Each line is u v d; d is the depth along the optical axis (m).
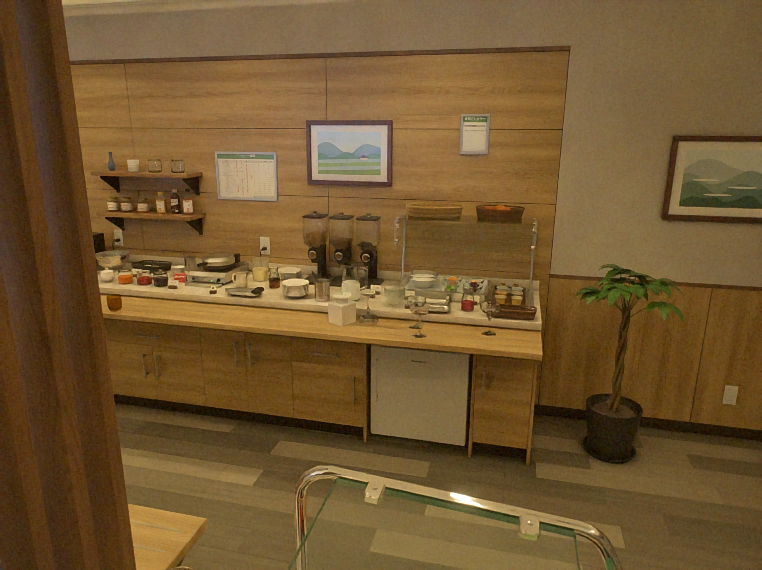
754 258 3.171
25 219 0.959
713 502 2.853
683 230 3.224
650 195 3.220
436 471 3.103
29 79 1.007
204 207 3.943
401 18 3.306
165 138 3.881
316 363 3.332
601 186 3.272
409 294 3.298
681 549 2.534
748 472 3.103
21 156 0.932
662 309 2.831
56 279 1.107
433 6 3.247
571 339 3.544
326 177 3.655
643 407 3.542
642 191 3.225
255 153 3.734
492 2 3.166
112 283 3.624
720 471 3.111
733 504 2.838
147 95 3.832
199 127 3.798
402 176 3.544
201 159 3.855
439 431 3.286
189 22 3.628
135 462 3.178
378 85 3.437
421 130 3.442
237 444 3.362
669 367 3.440
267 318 3.123
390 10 3.310
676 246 3.255
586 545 2.556
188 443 3.371
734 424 3.431
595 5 3.047
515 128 3.307
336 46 3.439
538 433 3.493
